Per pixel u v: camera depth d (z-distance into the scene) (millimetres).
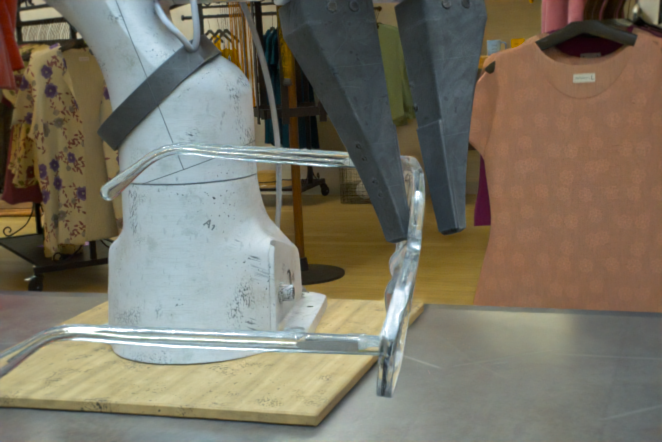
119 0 826
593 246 2292
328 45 426
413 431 716
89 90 5019
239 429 735
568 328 943
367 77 433
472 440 697
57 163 4965
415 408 760
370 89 434
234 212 864
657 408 743
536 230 2351
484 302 2448
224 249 860
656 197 2220
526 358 863
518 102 2325
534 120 2313
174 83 830
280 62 4880
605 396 770
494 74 2356
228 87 851
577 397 769
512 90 2329
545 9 4331
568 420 726
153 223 855
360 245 5948
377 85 435
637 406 748
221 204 856
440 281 5002
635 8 3652
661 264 2242
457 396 781
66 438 737
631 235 2247
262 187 7532
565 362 849
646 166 2213
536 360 857
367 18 436
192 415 759
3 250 6309
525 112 2320
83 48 5055
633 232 2244
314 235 6315
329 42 426
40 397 796
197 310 855
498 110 2353
